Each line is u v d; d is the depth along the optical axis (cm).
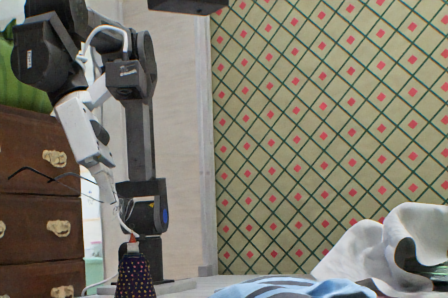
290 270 146.2
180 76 280.0
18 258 177.2
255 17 144.6
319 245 141.8
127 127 114.2
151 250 114.6
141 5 287.1
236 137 150.2
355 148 135.3
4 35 188.5
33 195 182.8
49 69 76.7
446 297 86.2
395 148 130.9
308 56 138.9
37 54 76.7
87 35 91.0
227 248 154.6
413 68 127.5
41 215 185.5
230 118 150.6
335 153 137.8
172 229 290.4
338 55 135.3
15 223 176.1
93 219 521.3
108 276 309.5
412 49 127.2
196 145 279.2
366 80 132.7
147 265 94.8
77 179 199.9
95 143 79.5
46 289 187.7
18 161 176.9
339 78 135.7
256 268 150.9
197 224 283.0
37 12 81.9
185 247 287.6
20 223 177.9
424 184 128.5
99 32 92.1
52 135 189.3
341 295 73.0
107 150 87.7
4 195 172.5
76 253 199.9
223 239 154.9
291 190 144.1
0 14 544.1
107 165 87.4
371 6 130.6
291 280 87.5
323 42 136.8
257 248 150.2
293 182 143.7
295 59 140.5
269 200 147.3
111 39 97.2
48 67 76.4
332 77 136.5
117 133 297.9
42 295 186.2
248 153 149.0
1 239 171.5
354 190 136.4
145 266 94.4
